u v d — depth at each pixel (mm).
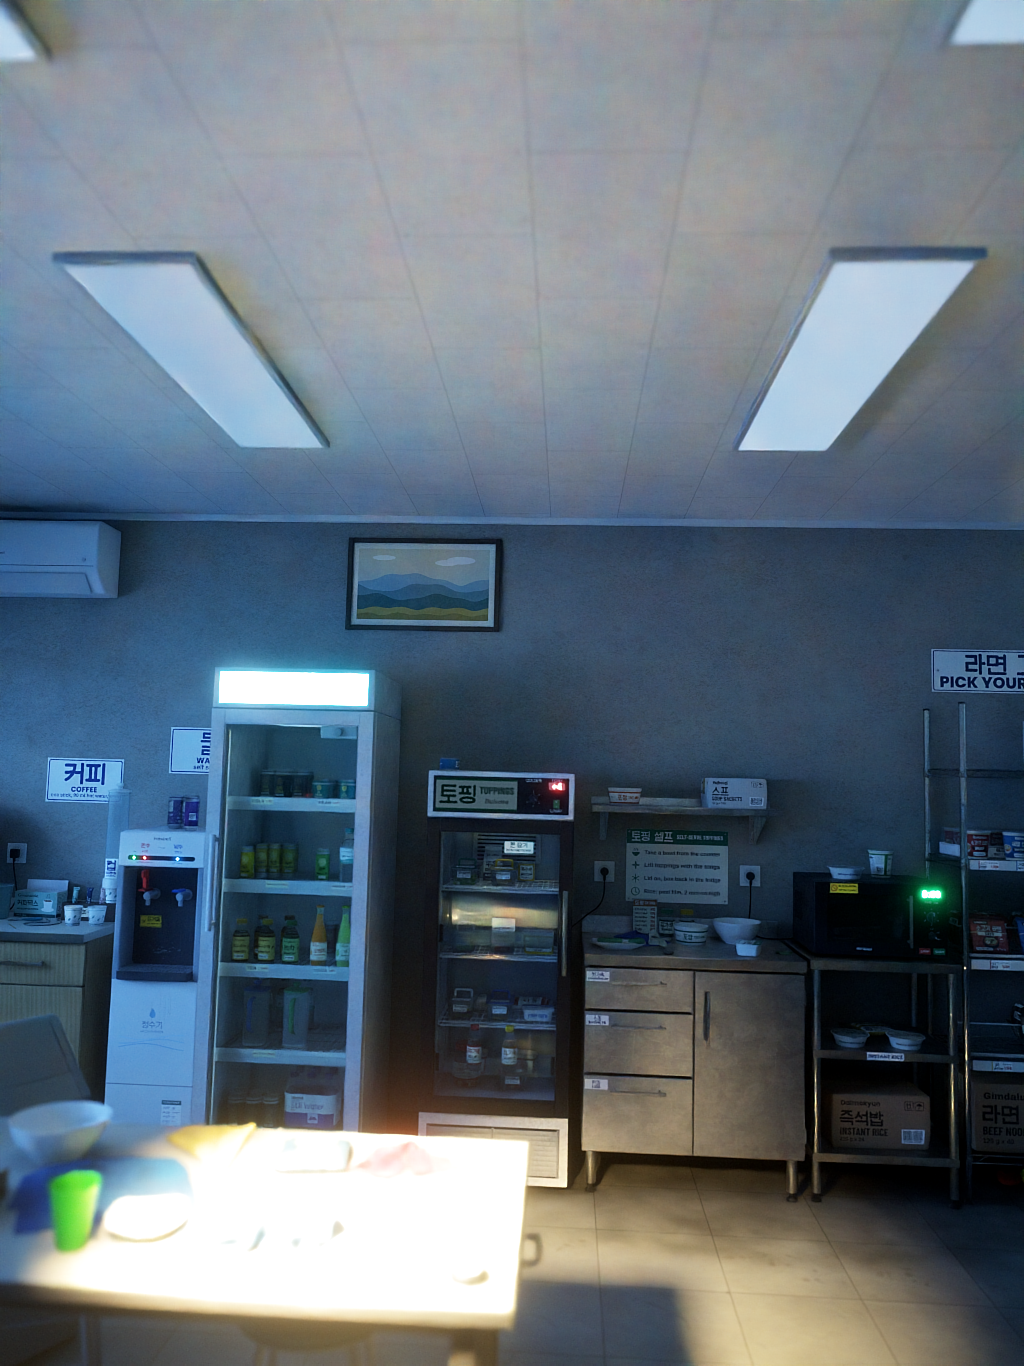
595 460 3847
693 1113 3907
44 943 4147
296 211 2186
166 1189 1983
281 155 1988
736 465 3863
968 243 2245
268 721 3994
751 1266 3366
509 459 3861
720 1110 3894
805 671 4591
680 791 4575
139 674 4769
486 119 1863
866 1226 3693
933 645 4569
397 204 2149
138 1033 4102
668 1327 2978
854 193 2067
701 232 2228
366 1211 1913
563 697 4644
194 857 4154
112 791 4250
